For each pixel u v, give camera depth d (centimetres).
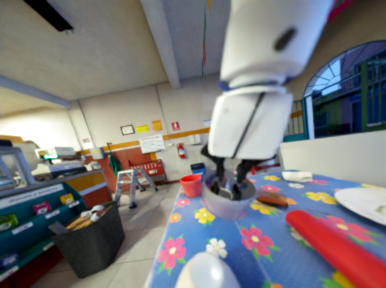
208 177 21.7
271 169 233.8
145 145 242.3
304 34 7.4
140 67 176.4
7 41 114.3
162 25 110.2
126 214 147.8
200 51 166.0
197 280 11.3
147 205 164.1
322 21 7.5
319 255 16.0
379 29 115.9
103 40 128.7
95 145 245.1
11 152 76.6
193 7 112.8
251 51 8.4
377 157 90.6
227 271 12.7
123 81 201.1
